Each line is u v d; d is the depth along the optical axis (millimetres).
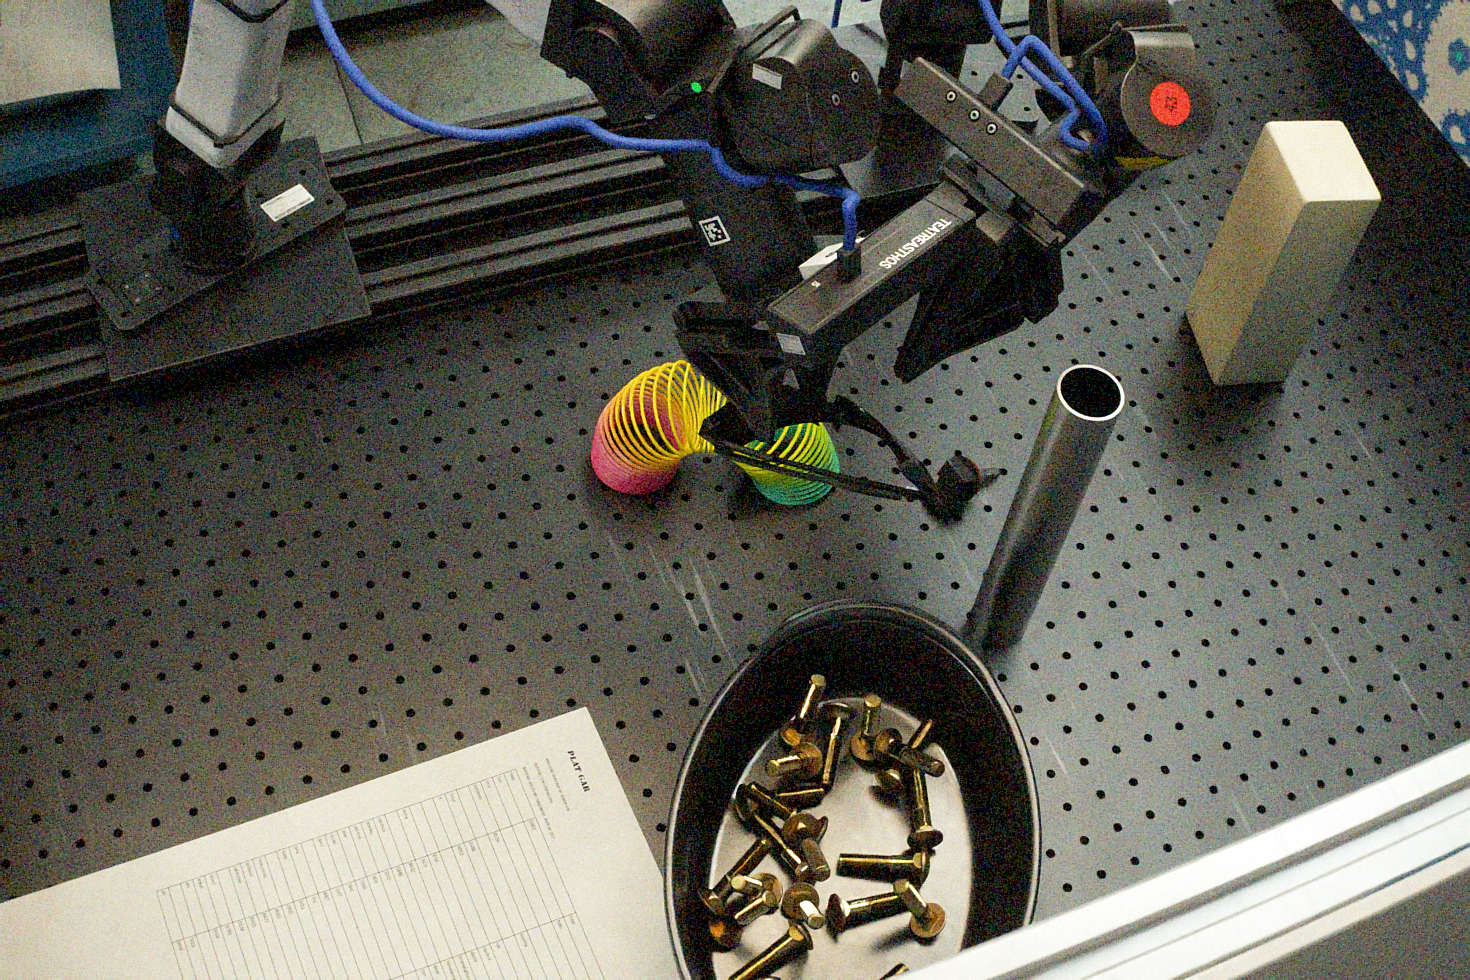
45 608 1104
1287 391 1313
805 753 1071
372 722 1088
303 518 1165
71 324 1227
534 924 1017
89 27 2118
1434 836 468
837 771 1085
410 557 1156
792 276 899
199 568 1134
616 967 1006
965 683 1072
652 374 1263
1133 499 1239
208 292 1220
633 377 1260
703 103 861
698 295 936
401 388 1235
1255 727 1139
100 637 1096
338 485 1183
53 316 1211
